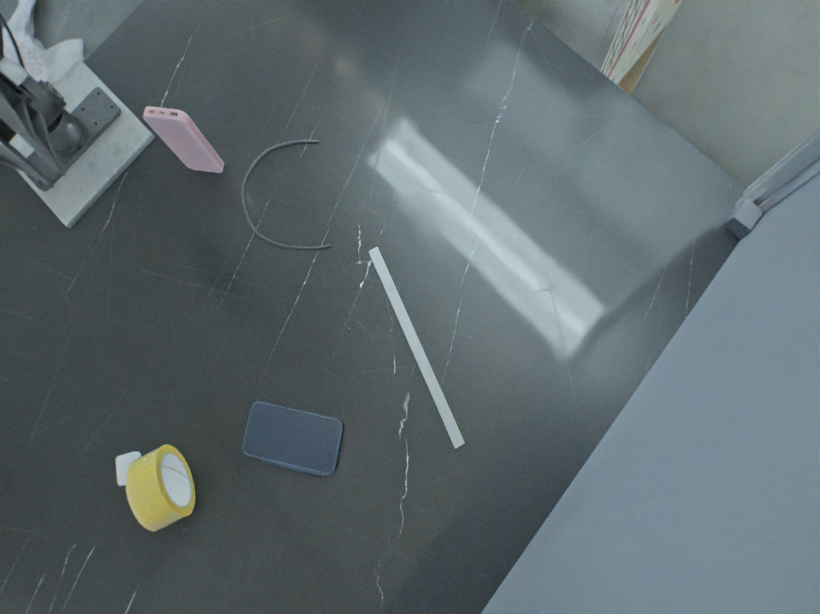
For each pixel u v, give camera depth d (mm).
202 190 944
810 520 296
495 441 830
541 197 911
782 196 804
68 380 882
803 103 1318
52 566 821
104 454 854
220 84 988
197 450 848
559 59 966
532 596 625
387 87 970
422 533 806
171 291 907
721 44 1375
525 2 1122
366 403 851
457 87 964
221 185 944
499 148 934
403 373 859
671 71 1554
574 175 917
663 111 1684
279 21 1011
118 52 1014
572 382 843
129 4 1995
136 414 865
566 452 821
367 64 983
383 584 794
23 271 927
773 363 467
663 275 873
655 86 1639
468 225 907
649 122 931
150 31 1020
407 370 859
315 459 822
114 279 916
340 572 800
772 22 1239
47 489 846
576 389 840
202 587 805
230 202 937
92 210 946
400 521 811
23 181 965
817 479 314
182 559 814
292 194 934
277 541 813
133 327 896
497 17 991
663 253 880
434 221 911
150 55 1009
